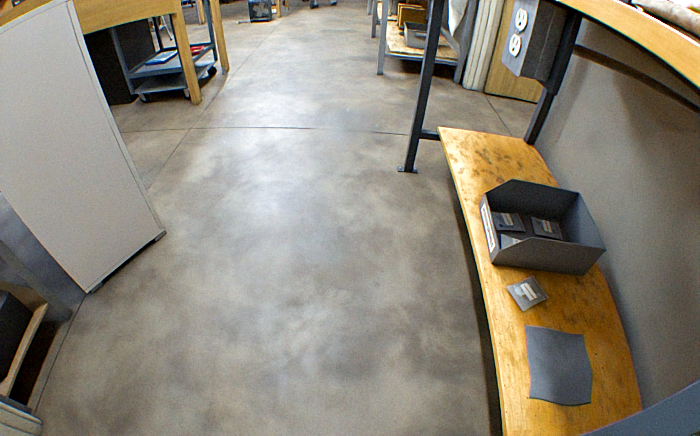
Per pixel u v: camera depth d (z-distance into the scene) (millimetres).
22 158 605
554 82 324
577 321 626
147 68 1850
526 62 328
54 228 767
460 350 829
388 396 762
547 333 616
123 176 890
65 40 548
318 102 1788
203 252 1086
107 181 852
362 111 1705
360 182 1299
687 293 402
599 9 158
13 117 538
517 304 672
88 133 731
